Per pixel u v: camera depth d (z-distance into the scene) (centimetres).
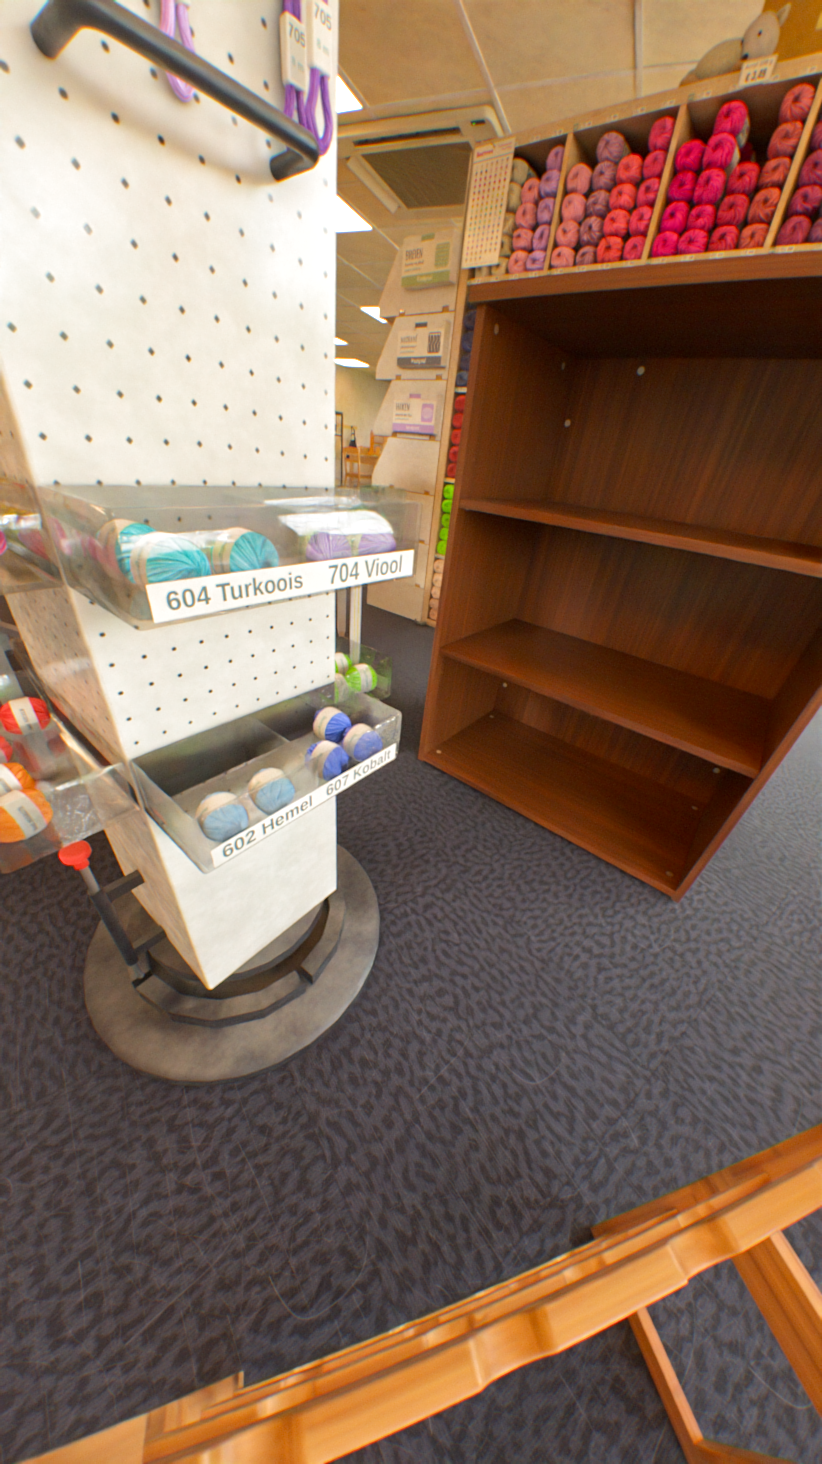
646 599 116.7
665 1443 40.4
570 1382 43.6
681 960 87.9
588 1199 56.6
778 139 107.8
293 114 27.4
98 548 28.1
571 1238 53.3
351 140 213.4
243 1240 50.6
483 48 159.9
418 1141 60.4
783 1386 43.7
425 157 221.2
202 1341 43.8
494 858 106.8
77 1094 60.6
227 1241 50.4
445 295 175.0
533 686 101.8
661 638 118.1
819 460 86.2
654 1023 77.0
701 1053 73.2
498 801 125.0
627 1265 17.4
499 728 152.4
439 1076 67.4
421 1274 49.7
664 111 119.1
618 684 105.7
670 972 85.5
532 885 100.9
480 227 156.9
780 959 89.8
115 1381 40.8
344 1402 14.0
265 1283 47.9
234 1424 20.9
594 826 114.5
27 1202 50.9
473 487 97.2
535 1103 65.4
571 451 114.2
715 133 115.4
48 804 38.1
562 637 131.4
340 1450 13.2
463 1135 61.4
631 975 84.3
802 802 138.3
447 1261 50.8
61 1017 68.6
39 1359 41.3
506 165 144.8
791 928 96.7
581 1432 40.8
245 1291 47.2
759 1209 19.1
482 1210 54.9
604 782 131.5
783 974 86.9
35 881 88.8
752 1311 48.6
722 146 113.9
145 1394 40.4
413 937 87.1
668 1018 77.9
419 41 159.9
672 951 89.5
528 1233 53.4
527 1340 16.1
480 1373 14.9
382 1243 51.6
